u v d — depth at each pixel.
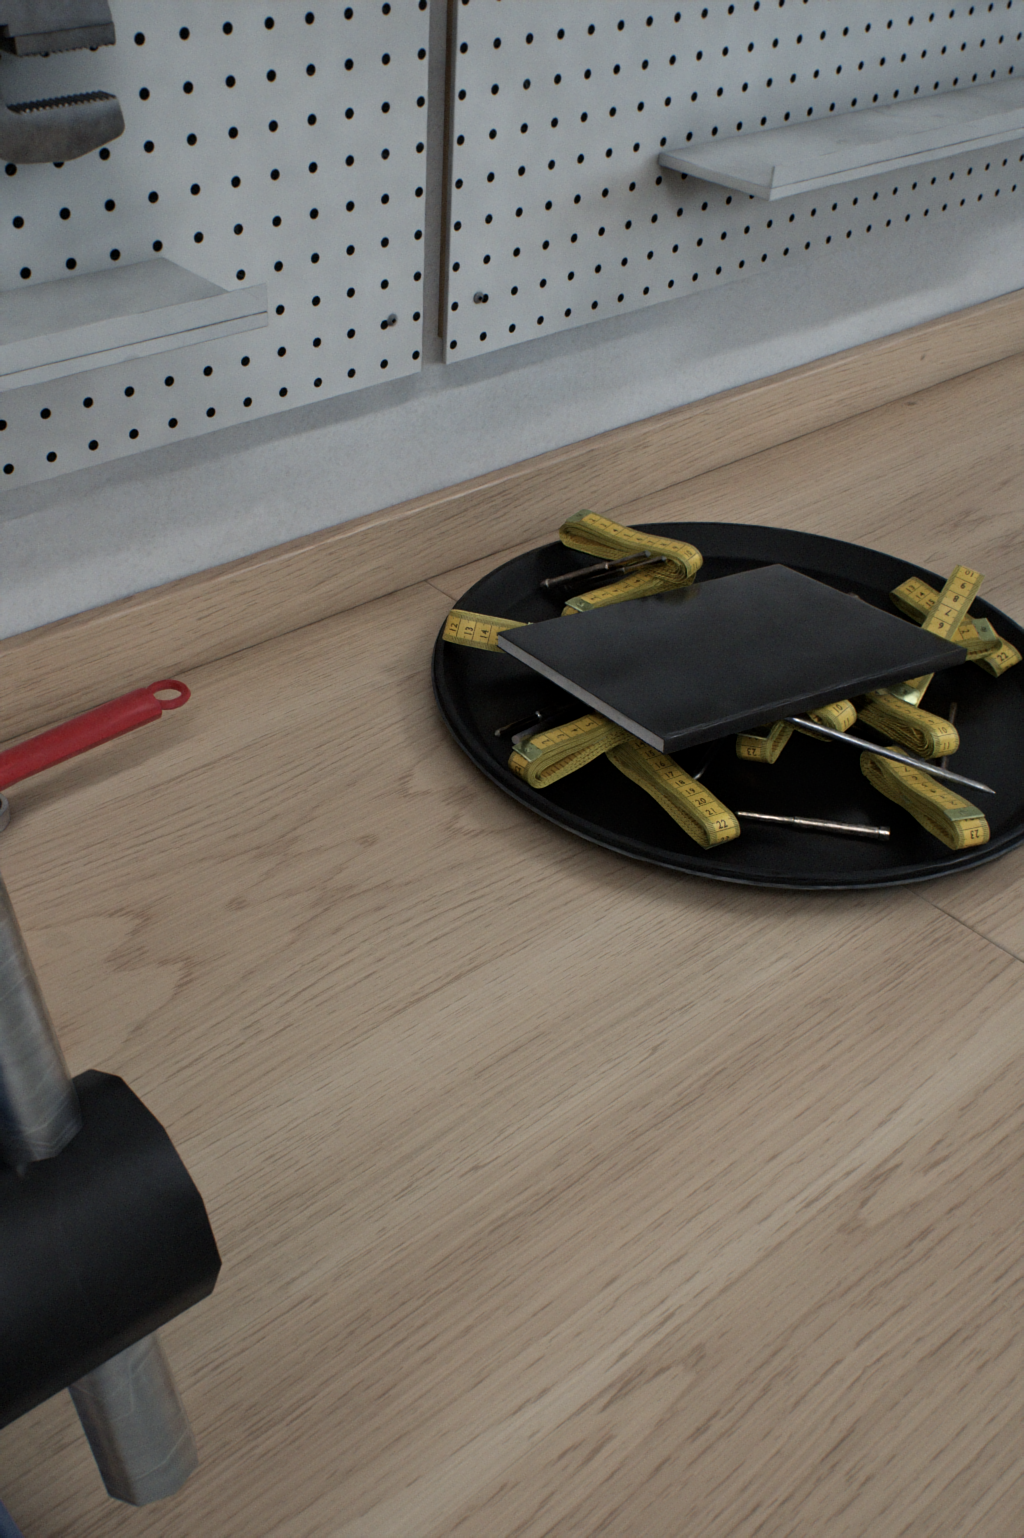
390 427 0.998
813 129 1.065
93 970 0.747
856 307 1.278
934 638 0.918
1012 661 0.974
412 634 1.008
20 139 0.679
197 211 0.801
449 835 0.841
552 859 0.828
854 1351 0.595
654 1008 0.740
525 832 0.846
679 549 1.005
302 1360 0.583
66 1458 0.548
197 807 0.853
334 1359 0.584
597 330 1.082
